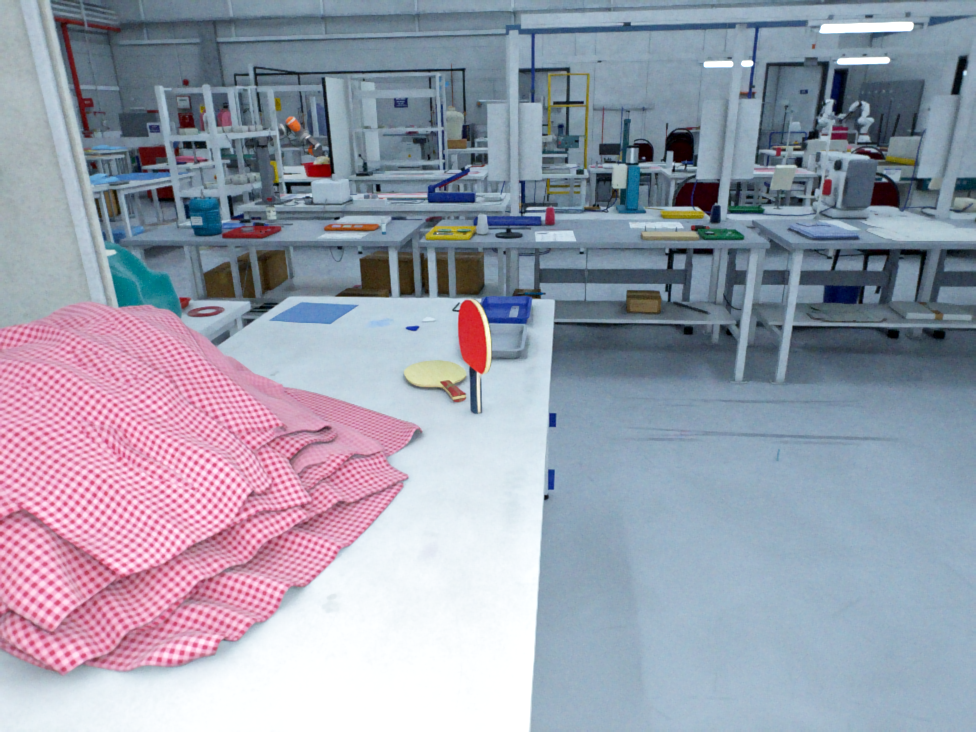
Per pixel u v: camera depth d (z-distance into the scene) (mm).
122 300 1788
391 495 1160
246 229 3848
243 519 984
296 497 1063
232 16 15917
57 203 1610
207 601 912
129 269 1910
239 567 983
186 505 943
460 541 1040
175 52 16339
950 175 3935
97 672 808
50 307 1713
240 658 825
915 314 3780
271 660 821
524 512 1112
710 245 3370
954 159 3902
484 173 6939
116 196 9830
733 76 3865
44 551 829
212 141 4252
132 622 840
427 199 4429
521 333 1974
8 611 797
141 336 1140
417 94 7231
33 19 1448
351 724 733
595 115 13031
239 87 11430
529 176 4230
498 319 2056
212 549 964
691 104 12787
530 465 1258
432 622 877
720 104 3970
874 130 13504
